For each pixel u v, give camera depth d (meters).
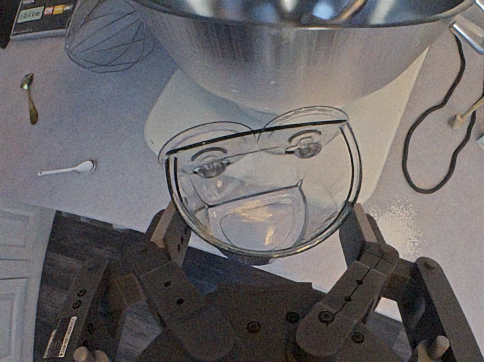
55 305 1.013
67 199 0.277
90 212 0.294
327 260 0.389
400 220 0.392
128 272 0.084
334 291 0.083
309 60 0.126
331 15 0.210
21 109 0.193
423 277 0.105
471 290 0.444
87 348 0.066
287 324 0.081
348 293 0.084
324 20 0.154
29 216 0.729
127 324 1.135
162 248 0.093
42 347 1.039
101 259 0.078
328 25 0.096
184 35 0.095
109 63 0.214
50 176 0.256
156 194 0.314
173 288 0.072
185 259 1.126
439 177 0.385
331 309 0.078
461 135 0.370
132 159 0.289
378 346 0.084
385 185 0.375
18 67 0.153
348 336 0.074
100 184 0.287
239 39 0.101
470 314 0.454
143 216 0.318
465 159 0.383
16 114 0.192
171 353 0.068
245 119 0.272
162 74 0.256
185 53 0.115
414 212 0.393
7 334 0.795
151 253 0.084
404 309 0.122
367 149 0.312
